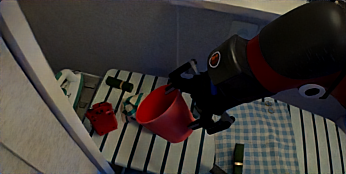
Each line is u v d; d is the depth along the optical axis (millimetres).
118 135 727
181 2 469
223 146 699
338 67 212
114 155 685
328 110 920
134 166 666
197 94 398
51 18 864
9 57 161
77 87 812
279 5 450
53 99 217
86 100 830
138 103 714
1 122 161
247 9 443
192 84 408
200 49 830
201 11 702
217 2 449
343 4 201
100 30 864
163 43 848
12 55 164
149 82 856
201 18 723
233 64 276
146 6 733
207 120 443
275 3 454
